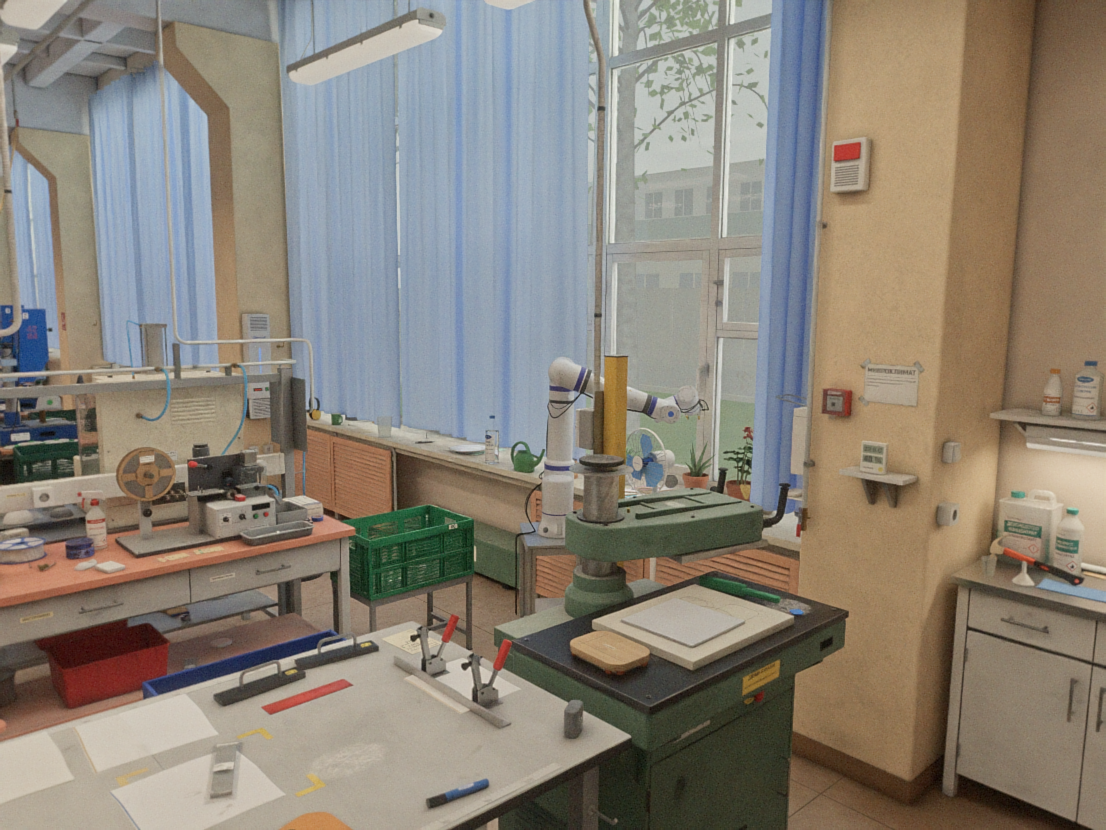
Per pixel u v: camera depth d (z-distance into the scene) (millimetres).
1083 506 3104
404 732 1897
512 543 5344
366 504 6428
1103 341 3011
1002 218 3073
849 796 3120
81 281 11685
